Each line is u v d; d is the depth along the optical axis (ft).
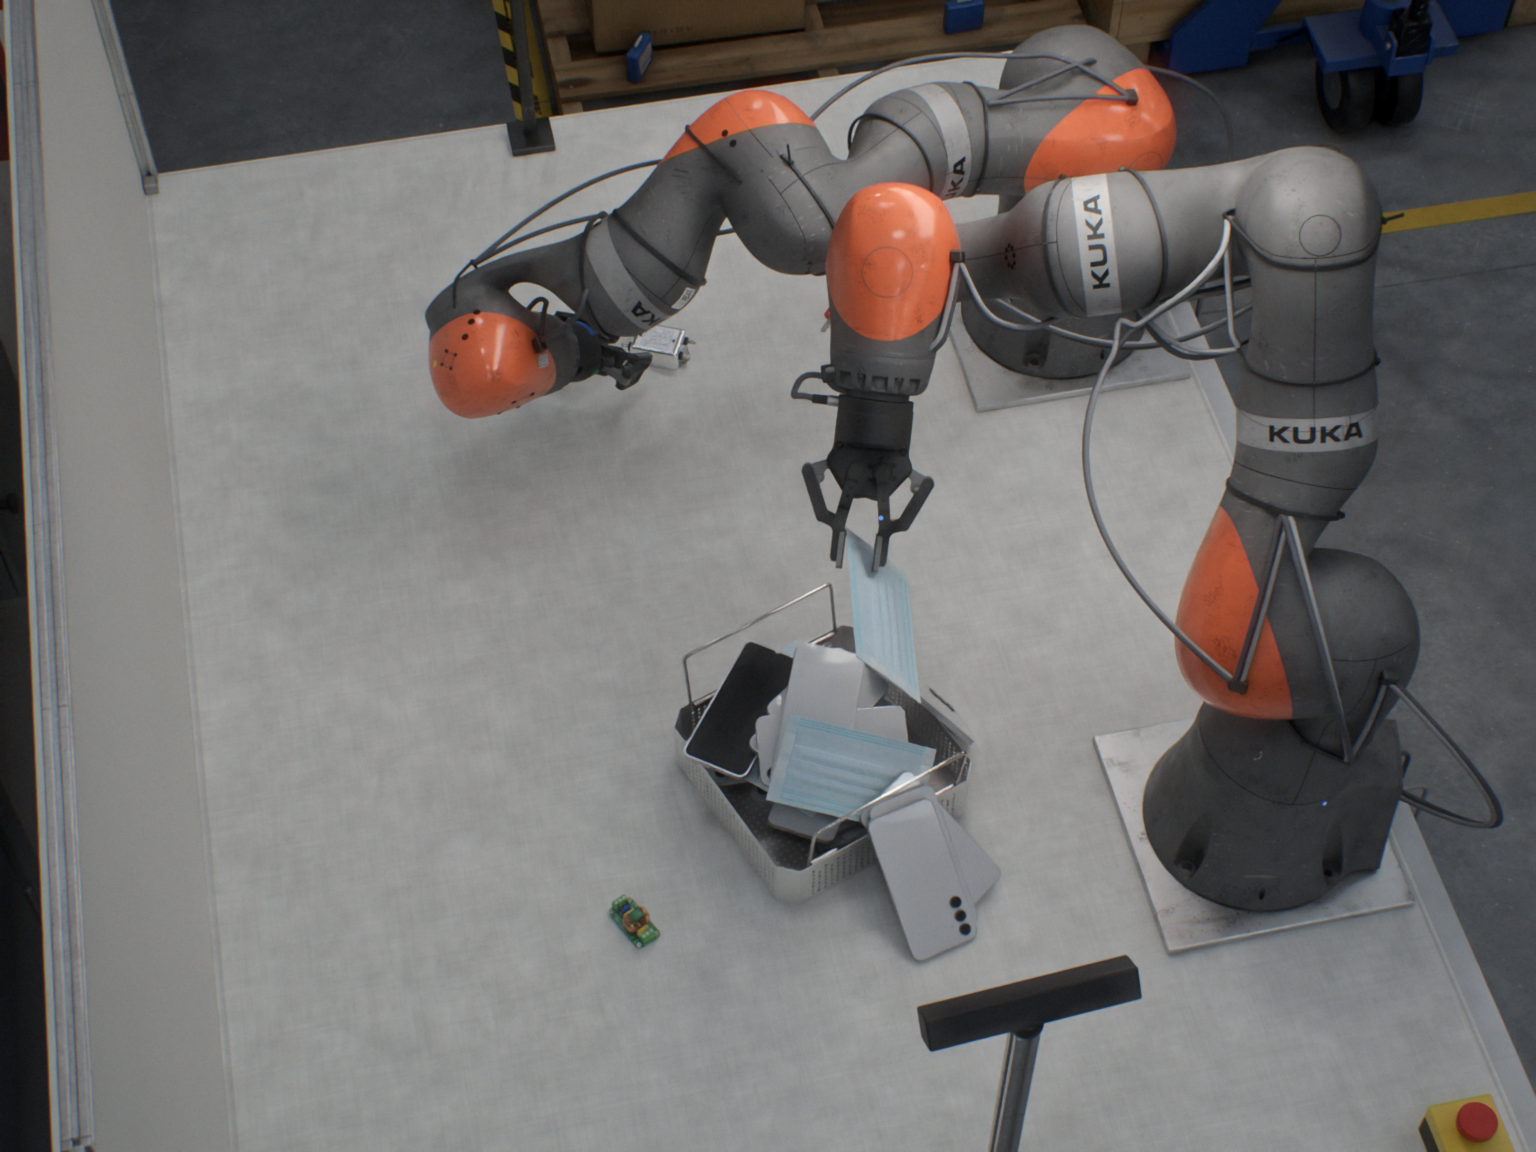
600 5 14.886
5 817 10.588
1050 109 9.218
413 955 8.702
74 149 8.765
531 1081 8.413
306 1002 8.588
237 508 9.918
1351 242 7.372
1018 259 7.768
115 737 7.307
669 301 9.068
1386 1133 8.321
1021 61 9.505
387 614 9.604
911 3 16.023
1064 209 7.613
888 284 7.679
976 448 10.137
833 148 11.210
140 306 10.014
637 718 9.317
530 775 9.160
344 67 15.687
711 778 8.877
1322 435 7.676
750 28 15.249
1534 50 15.867
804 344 10.480
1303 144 15.321
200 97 15.508
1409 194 15.059
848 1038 8.520
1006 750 9.242
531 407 10.254
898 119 9.068
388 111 15.442
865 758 8.716
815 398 7.931
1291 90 15.620
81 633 7.008
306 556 9.773
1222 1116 8.354
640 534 9.852
